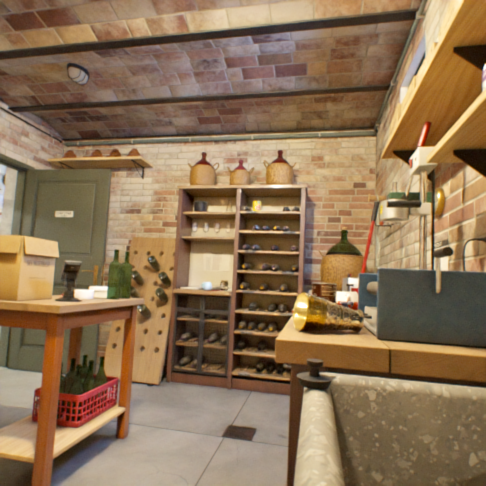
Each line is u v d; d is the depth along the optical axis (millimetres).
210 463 1975
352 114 3494
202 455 2059
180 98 3187
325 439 345
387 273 752
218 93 3131
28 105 3537
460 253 1419
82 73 2969
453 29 950
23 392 2971
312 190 3695
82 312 1803
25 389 3049
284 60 2733
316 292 1085
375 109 3399
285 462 2029
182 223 3634
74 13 2330
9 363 3630
